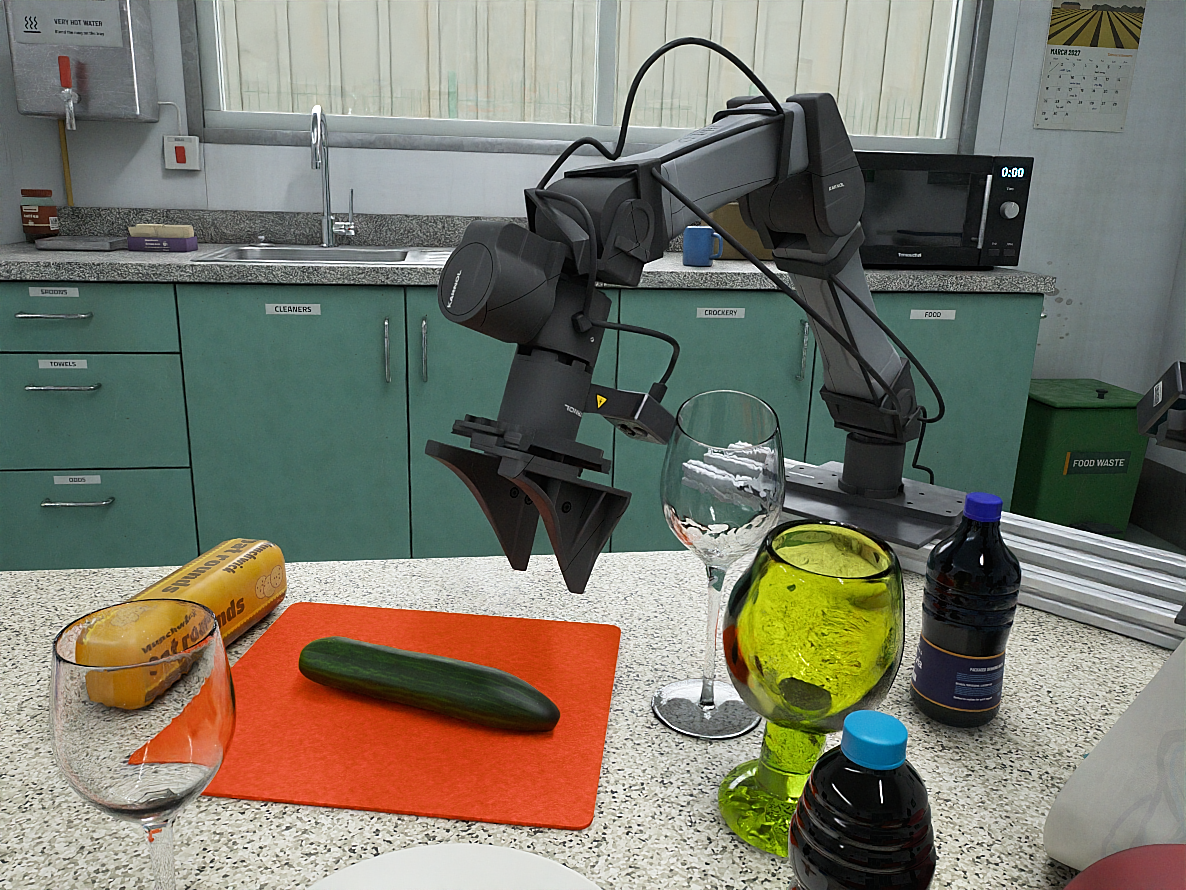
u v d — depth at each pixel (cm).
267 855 52.3
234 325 211.9
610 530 65.1
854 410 97.8
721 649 76.9
